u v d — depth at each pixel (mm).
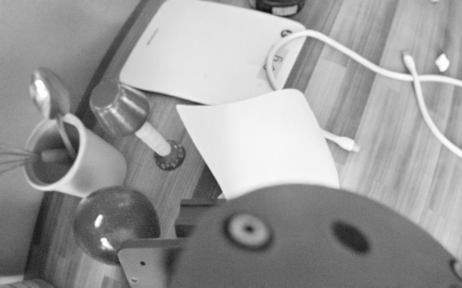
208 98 306
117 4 265
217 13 286
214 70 300
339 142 319
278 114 258
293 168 264
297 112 258
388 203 336
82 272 359
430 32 291
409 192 333
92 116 328
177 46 295
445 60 286
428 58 300
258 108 258
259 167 268
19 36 171
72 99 309
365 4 290
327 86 316
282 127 260
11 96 211
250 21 287
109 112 176
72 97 306
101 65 315
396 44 300
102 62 315
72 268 358
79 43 257
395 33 296
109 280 359
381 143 325
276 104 257
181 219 135
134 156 336
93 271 358
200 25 290
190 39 293
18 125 244
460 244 340
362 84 314
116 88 170
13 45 172
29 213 331
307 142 257
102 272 358
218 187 340
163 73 302
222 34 292
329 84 316
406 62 295
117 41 309
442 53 297
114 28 295
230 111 251
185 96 307
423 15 286
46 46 213
